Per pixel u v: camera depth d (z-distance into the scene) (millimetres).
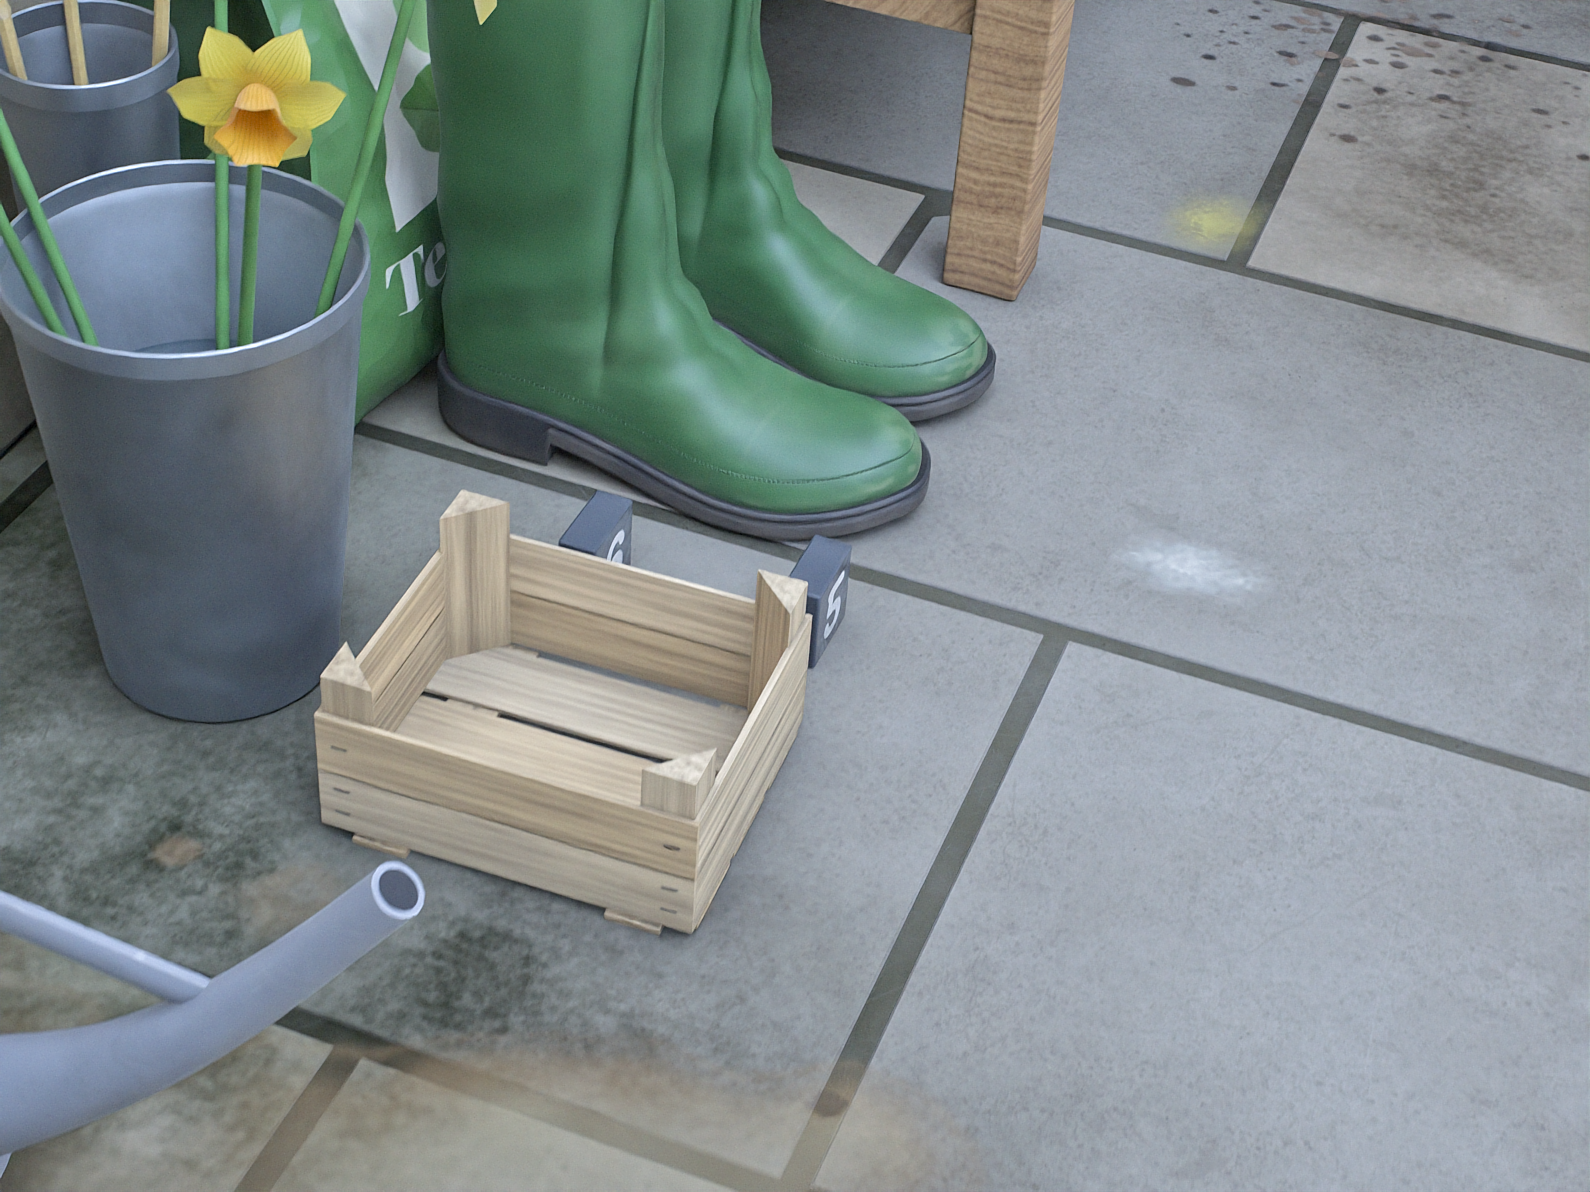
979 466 1495
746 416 1415
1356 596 1425
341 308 1152
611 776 1262
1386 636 1399
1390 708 1353
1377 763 1319
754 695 1292
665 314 1398
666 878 1166
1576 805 1304
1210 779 1301
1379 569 1445
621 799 1250
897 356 1501
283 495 1194
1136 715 1335
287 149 1001
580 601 1300
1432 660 1386
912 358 1501
